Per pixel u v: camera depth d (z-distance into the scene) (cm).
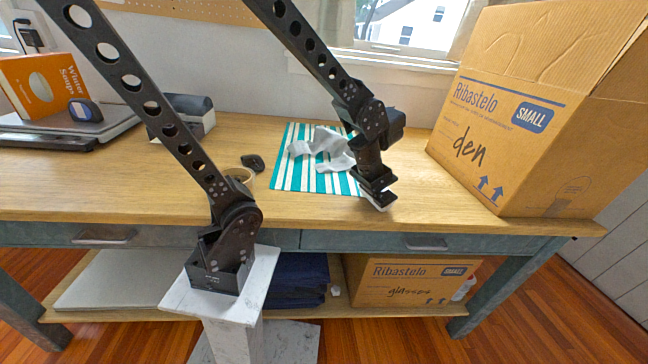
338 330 103.7
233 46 95.1
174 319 82.7
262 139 86.5
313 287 79.2
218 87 103.7
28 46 85.8
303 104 110.5
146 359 87.9
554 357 104.0
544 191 57.2
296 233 59.4
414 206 61.2
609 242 133.7
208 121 85.0
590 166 53.6
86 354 87.2
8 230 52.4
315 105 111.1
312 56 30.6
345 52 99.1
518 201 58.4
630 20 38.3
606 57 41.1
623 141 50.3
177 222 50.1
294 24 30.0
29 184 52.4
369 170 49.9
